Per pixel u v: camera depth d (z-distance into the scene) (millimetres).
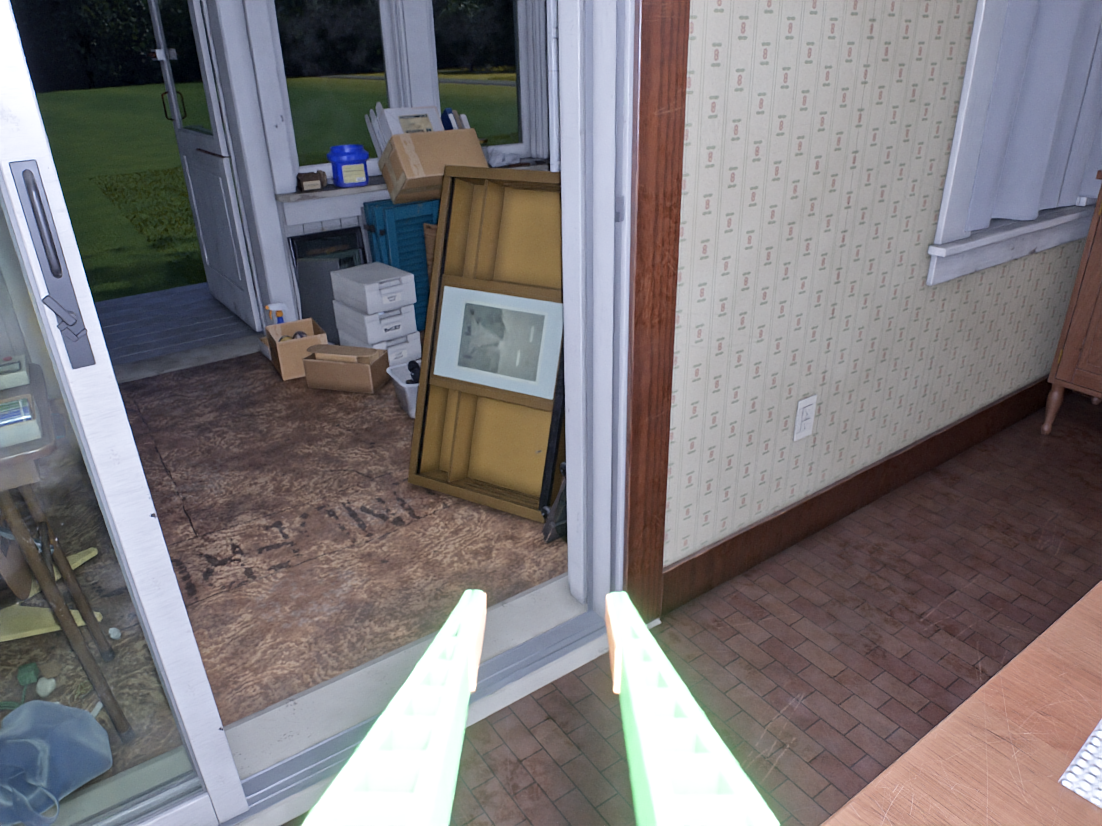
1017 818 553
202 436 2810
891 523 2219
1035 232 2325
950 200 1967
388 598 1964
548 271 2305
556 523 2113
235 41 3069
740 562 2001
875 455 2258
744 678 1692
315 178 3388
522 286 2224
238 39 3073
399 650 1784
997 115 1838
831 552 2101
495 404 2427
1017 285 2417
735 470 1867
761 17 1403
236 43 3074
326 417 2934
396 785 123
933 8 1684
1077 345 2503
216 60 3213
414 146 3385
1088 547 2088
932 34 1714
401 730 133
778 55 1462
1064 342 2535
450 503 2367
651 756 125
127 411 3020
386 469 2564
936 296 2138
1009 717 638
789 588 1967
